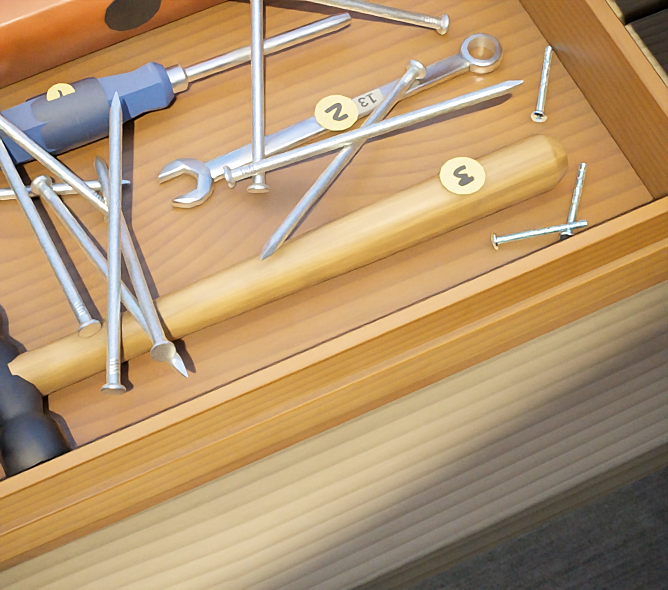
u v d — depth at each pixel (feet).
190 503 3.001
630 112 3.176
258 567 2.952
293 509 2.998
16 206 3.212
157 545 2.967
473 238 3.192
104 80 3.232
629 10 3.474
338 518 2.992
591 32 3.192
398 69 3.353
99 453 2.765
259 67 3.234
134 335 3.008
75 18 3.259
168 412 2.796
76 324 3.107
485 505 3.005
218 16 3.405
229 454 2.960
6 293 3.133
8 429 2.911
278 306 3.127
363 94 3.305
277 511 2.996
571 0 3.214
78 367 2.994
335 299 3.134
